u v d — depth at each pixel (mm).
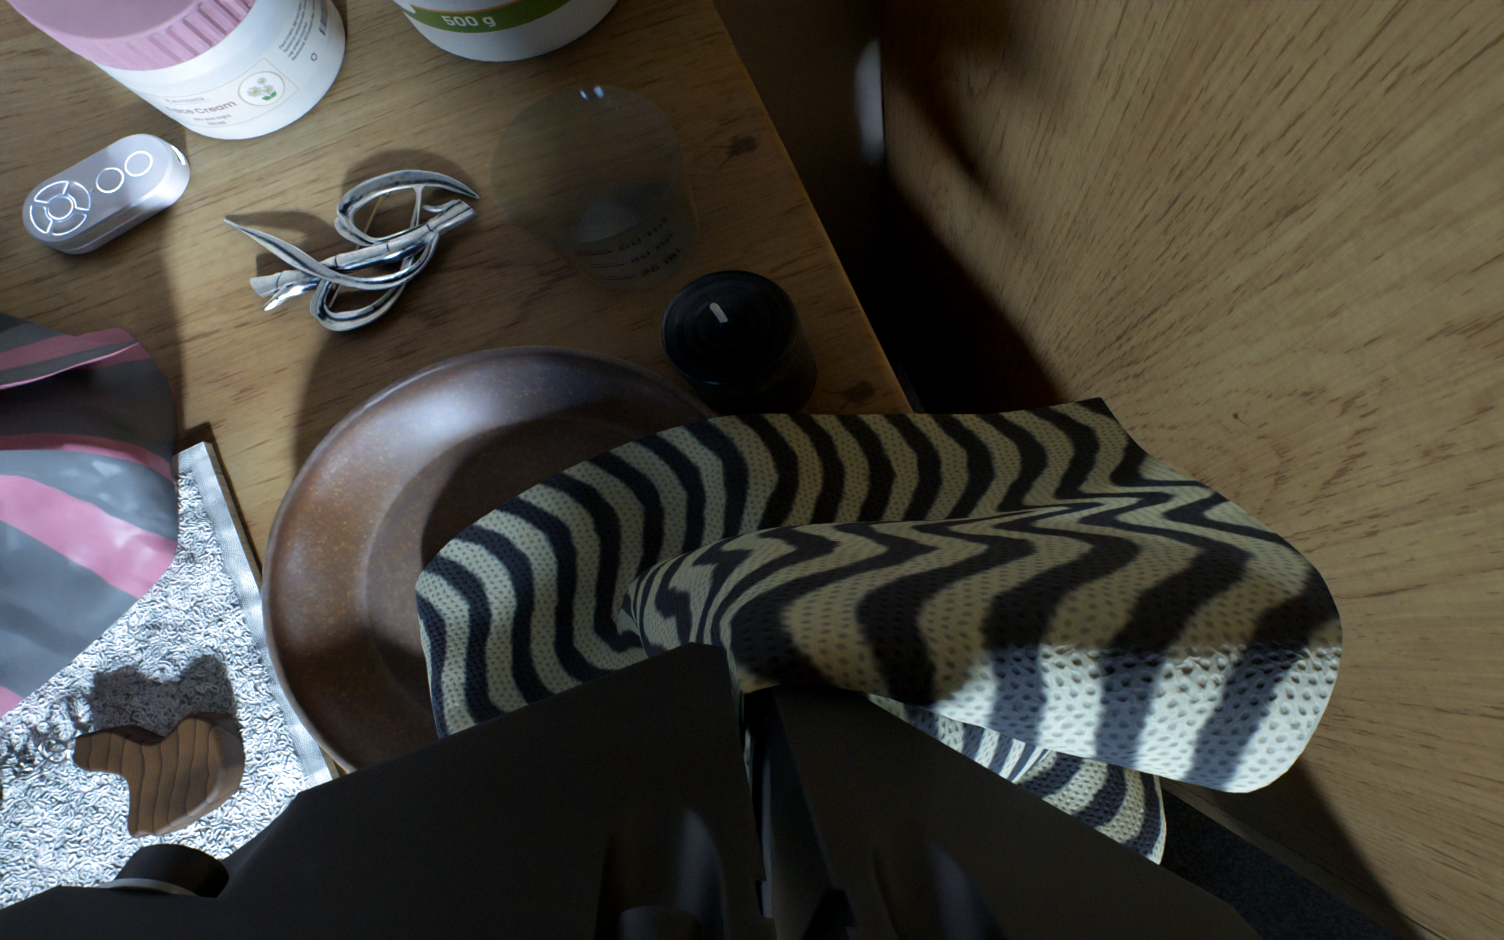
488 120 315
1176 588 120
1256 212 250
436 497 288
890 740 93
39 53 350
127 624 297
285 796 278
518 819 65
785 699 99
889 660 103
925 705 106
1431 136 180
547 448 285
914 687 104
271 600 268
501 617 263
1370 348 228
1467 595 234
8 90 349
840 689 105
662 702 92
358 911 52
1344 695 332
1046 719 109
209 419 311
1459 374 201
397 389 274
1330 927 977
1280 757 114
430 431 287
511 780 71
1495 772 260
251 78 299
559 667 263
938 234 640
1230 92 236
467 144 315
